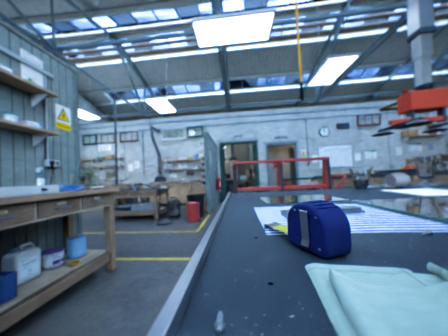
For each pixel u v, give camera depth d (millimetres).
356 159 7274
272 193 1172
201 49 6678
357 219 427
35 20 5100
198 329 138
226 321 145
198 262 220
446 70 7935
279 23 3519
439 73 7940
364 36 6180
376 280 182
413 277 181
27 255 1544
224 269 229
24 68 1918
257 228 403
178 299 151
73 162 2422
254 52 6800
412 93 1792
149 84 8227
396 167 7138
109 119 10558
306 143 7467
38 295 1371
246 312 153
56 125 2213
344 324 130
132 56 6676
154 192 4858
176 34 3697
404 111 1865
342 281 159
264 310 155
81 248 1993
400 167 7124
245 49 6522
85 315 1432
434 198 658
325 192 1067
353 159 7286
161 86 8180
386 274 191
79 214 2461
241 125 7722
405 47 6797
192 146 7892
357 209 500
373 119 7254
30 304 1315
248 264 239
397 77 8088
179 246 2836
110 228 2123
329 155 7361
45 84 2098
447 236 304
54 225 2130
